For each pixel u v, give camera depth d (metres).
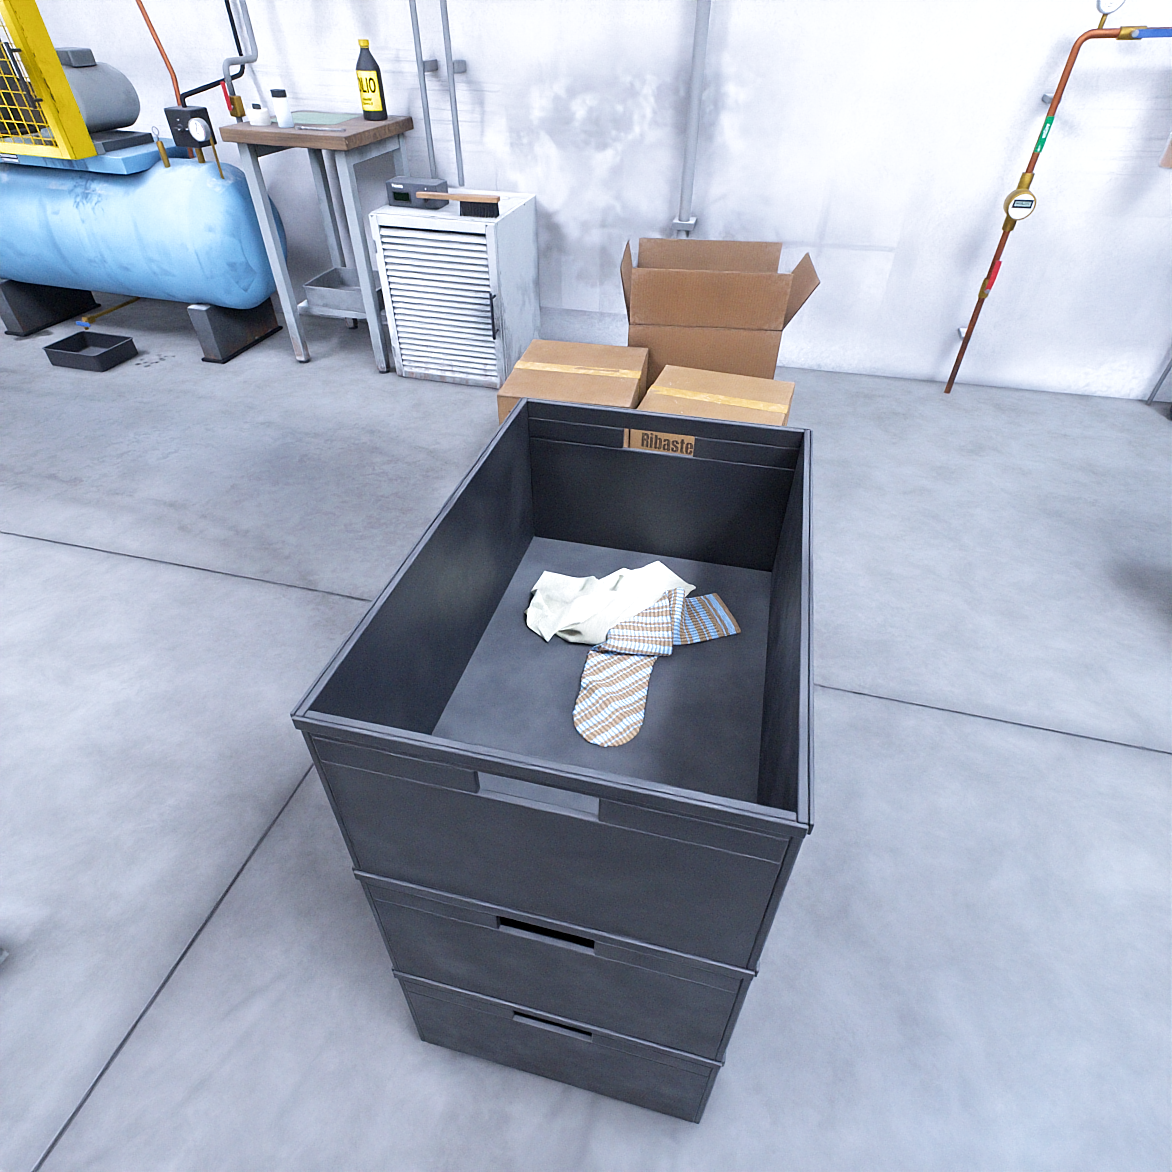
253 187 2.504
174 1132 0.959
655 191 2.639
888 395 2.702
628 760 0.817
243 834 1.285
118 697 1.532
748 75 2.362
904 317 2.689
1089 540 1.987
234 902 1.191
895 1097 0.990
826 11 2.221
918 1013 1.069
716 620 0.994
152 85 2.884
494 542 0.961
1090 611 1.760
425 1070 1.008
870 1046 1.035
